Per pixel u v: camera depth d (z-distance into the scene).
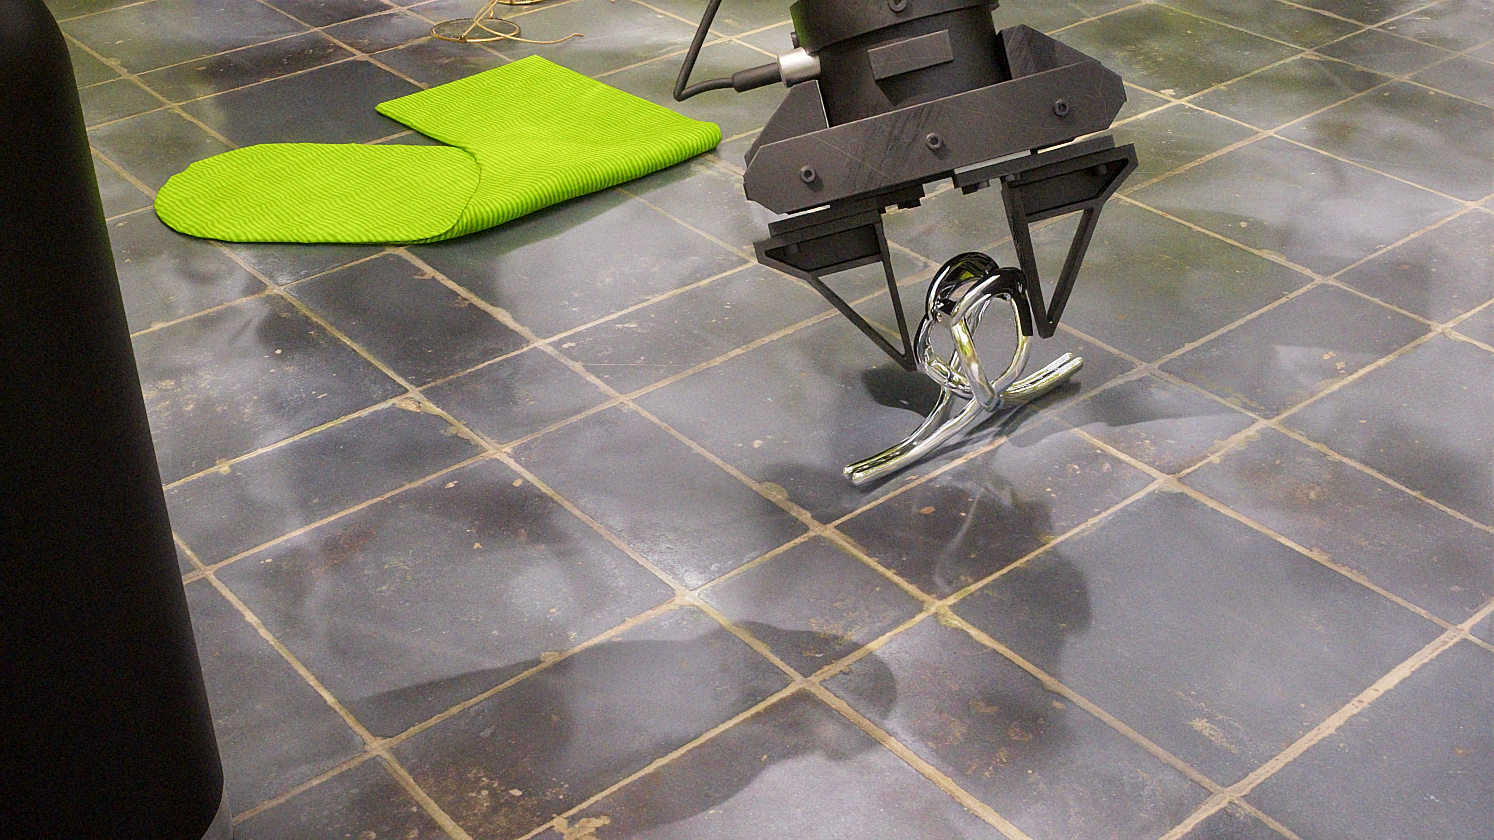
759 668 0.492
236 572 0.532
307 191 0.754
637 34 0.923
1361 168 0.770
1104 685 0.484
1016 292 0.574
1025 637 0.502
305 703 0.482
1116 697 0.480
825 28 0.547
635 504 0.560
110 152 0.801
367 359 0.640
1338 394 0.612
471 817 0.445
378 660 0.497
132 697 0.383
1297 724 0.470
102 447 0.358
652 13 0.950
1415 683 0.484
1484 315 0.658
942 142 0.527
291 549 0.542
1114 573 0.527
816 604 0.516
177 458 0.586
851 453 0.584
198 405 0.614
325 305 0.675
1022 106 0.525
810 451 0.585
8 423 0.338
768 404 0.610
